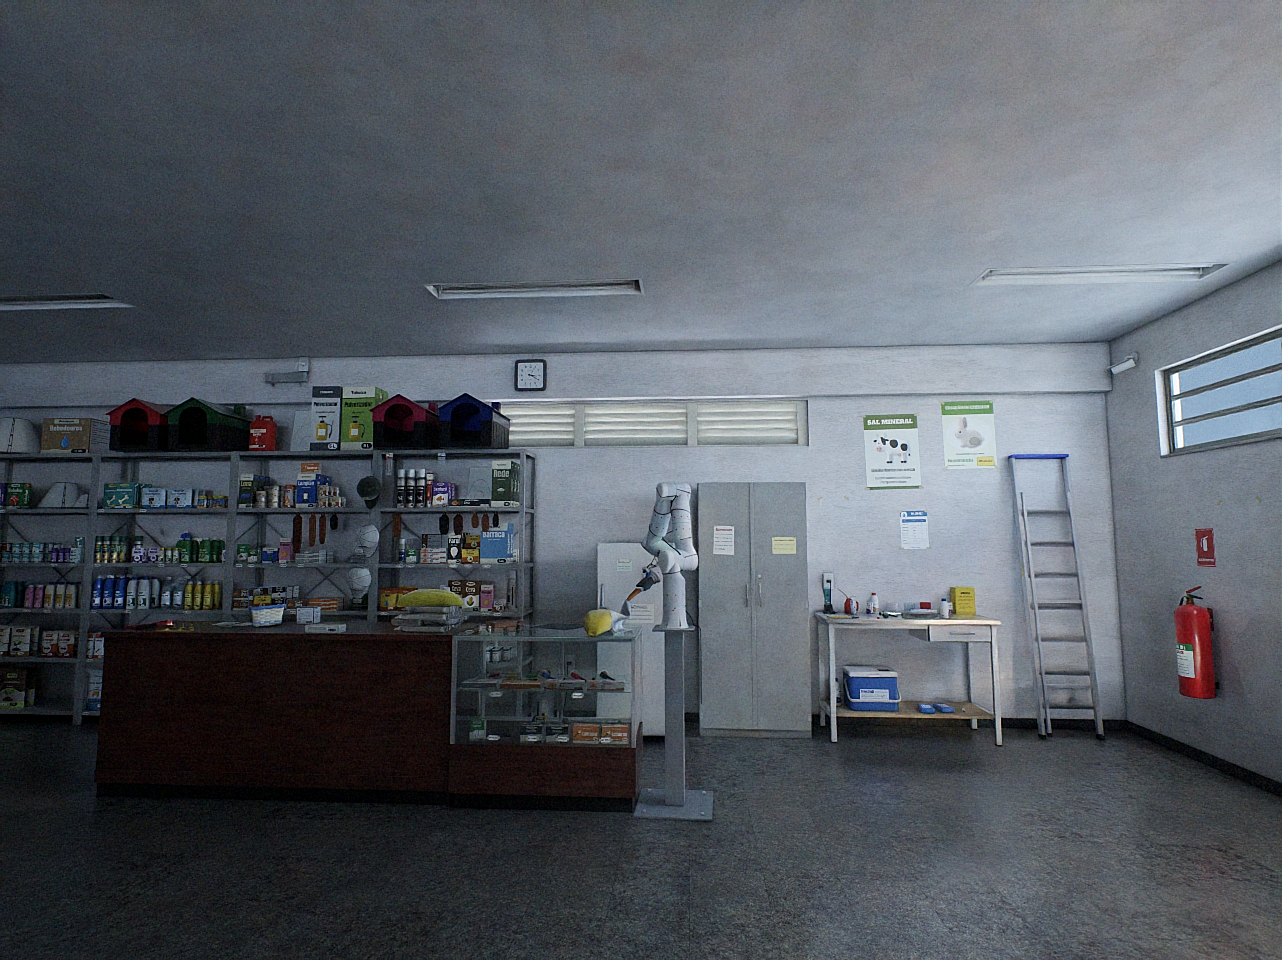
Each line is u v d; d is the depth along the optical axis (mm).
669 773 3730
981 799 3837
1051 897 2782
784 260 3849
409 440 5805
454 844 3271
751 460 5638
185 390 5935
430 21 2077
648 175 2953
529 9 2031
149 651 3909
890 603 5317
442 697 3768
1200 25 2095
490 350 5664
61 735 5109
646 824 3501
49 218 3344
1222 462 4287
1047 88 2386
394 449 5426
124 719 3881
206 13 2045
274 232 3497
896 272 4022
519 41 2161
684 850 3206
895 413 5593
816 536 5544
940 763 4458
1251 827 3461
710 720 5061
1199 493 4482
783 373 5587
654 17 2062
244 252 3739
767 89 2391
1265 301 3960
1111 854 3164
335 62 2255
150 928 2563
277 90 2395
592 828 3452
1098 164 2868
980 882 2905
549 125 2597
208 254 3765
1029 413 5519
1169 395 4851
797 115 2537
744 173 2937
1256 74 2315
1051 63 2261
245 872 2995
